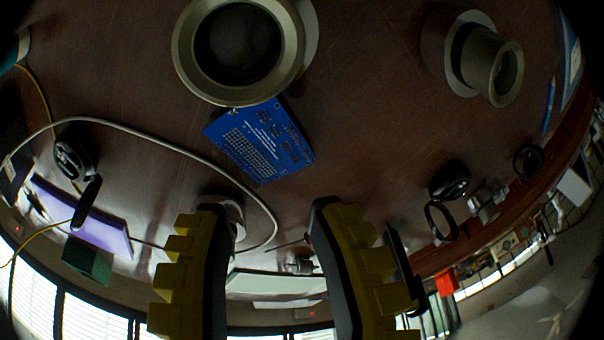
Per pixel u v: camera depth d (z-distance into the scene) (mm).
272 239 264
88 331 782
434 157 172
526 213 660
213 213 70
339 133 143
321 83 113
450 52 67
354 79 111
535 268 2886
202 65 53
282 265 356
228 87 58
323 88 115
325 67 105
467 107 126
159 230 229
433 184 190
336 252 61
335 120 134
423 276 1251
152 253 294
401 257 224
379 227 275
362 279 51
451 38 61
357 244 62
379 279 51
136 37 69
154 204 185
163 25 70
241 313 1240
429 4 68
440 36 65
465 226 1101
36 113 61
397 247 227
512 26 53
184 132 127
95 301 623
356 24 85
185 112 115
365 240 64
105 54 68
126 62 79
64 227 205
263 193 187
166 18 68
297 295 664
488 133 149
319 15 81
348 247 61
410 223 284
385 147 157
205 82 54
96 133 108
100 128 106
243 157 137
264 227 236
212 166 151
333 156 160
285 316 1412
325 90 116
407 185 202
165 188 168
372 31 87
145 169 147
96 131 106
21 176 64
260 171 150
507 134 150
